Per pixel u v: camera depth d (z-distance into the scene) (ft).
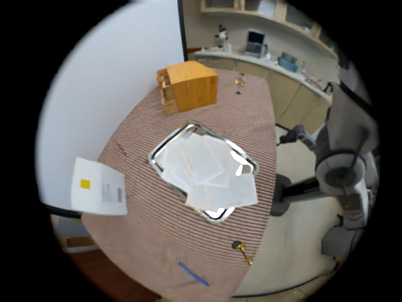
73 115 0.458
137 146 1.131
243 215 0.800
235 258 0.613
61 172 0.378
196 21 1.943
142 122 1.319
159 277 0.475
